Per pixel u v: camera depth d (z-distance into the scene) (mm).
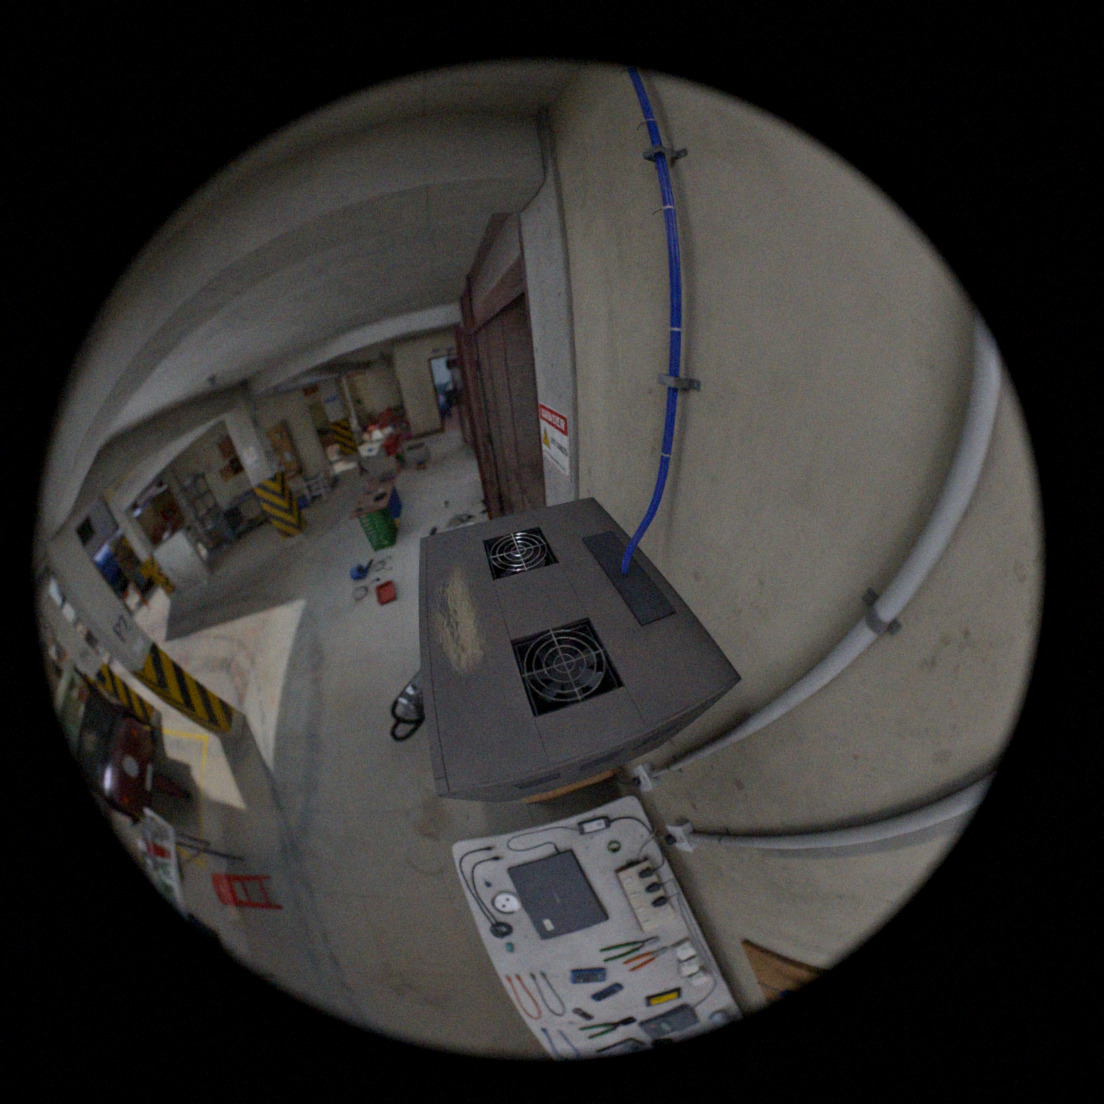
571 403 651
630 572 516
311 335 1801
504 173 221
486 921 405
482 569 560
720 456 300
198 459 3058
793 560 231
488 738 320
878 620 117
